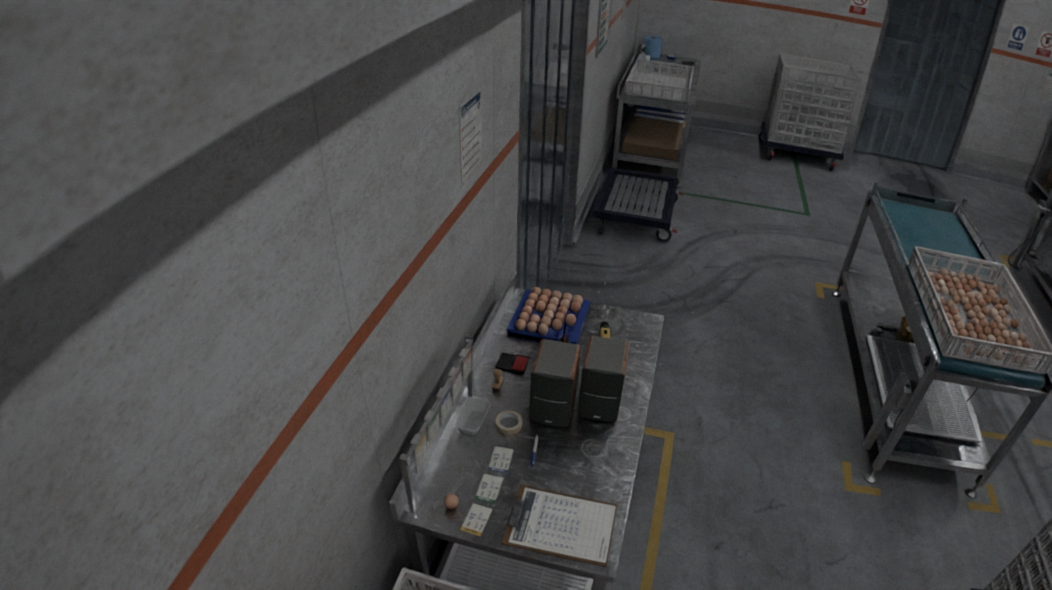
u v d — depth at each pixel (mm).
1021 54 5488
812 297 4358
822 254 4853
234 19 543
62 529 726
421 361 2081
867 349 3552
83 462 763
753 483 3018
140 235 824
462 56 1925
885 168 6407
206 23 509
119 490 838
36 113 361
